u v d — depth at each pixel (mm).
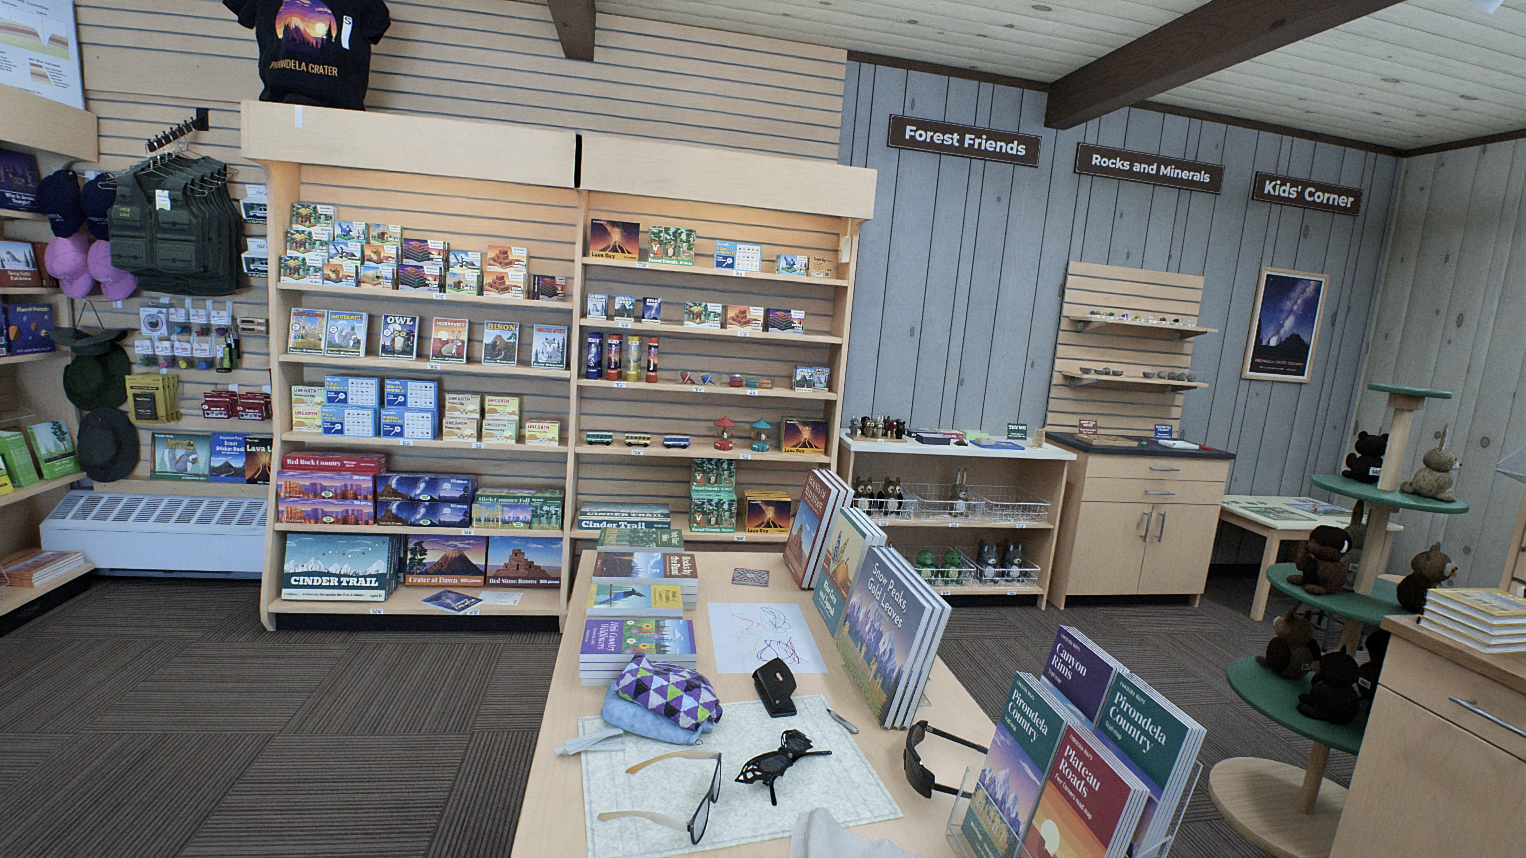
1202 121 3694
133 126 2826
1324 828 1997
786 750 986
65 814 1698
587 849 813
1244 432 4096
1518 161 3379
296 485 2693
